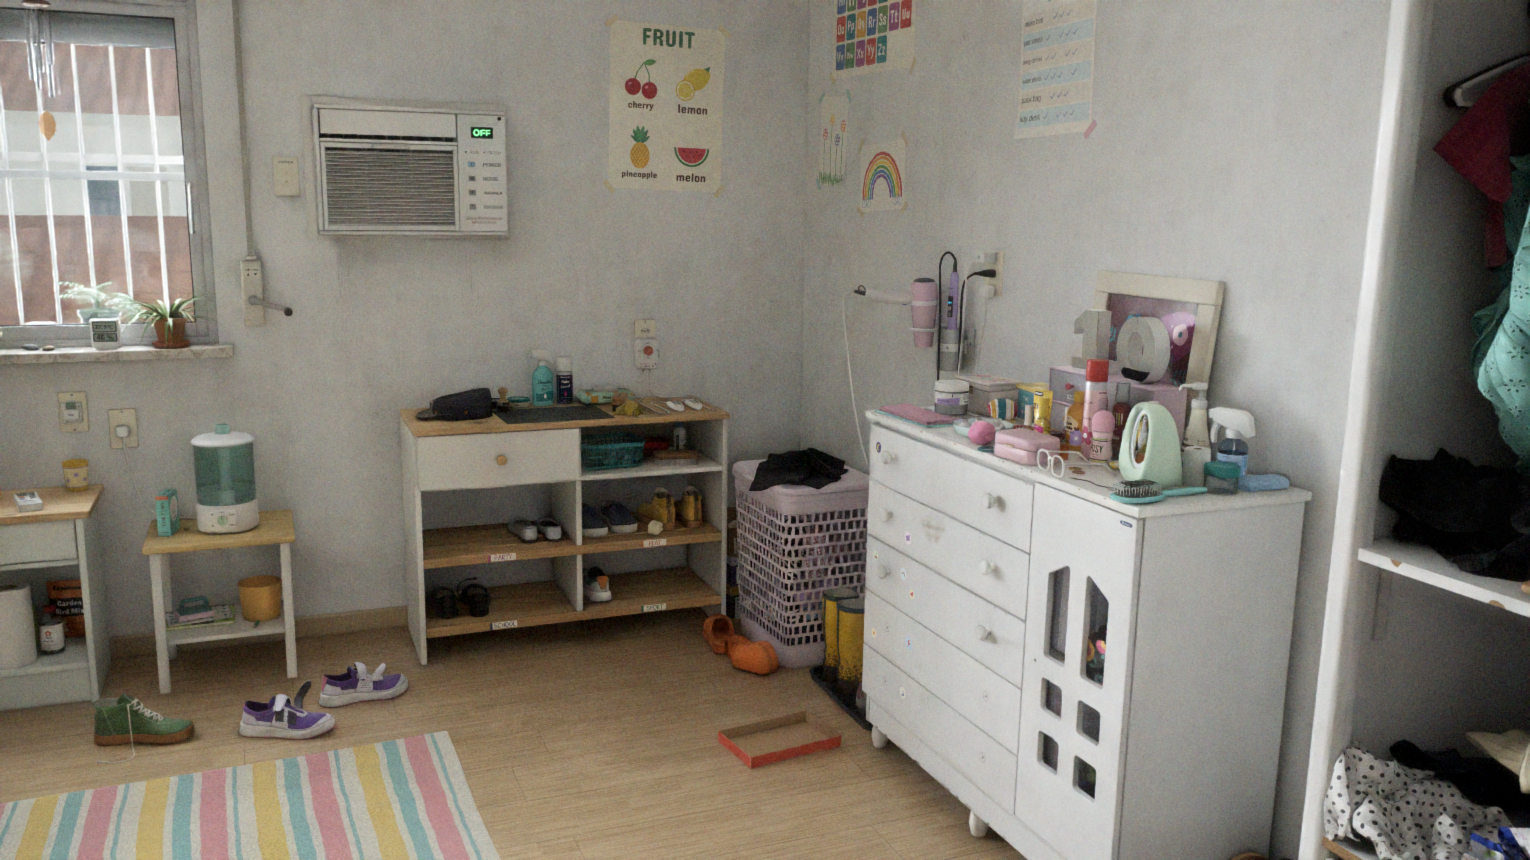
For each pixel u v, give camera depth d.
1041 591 2.411
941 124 3.442
